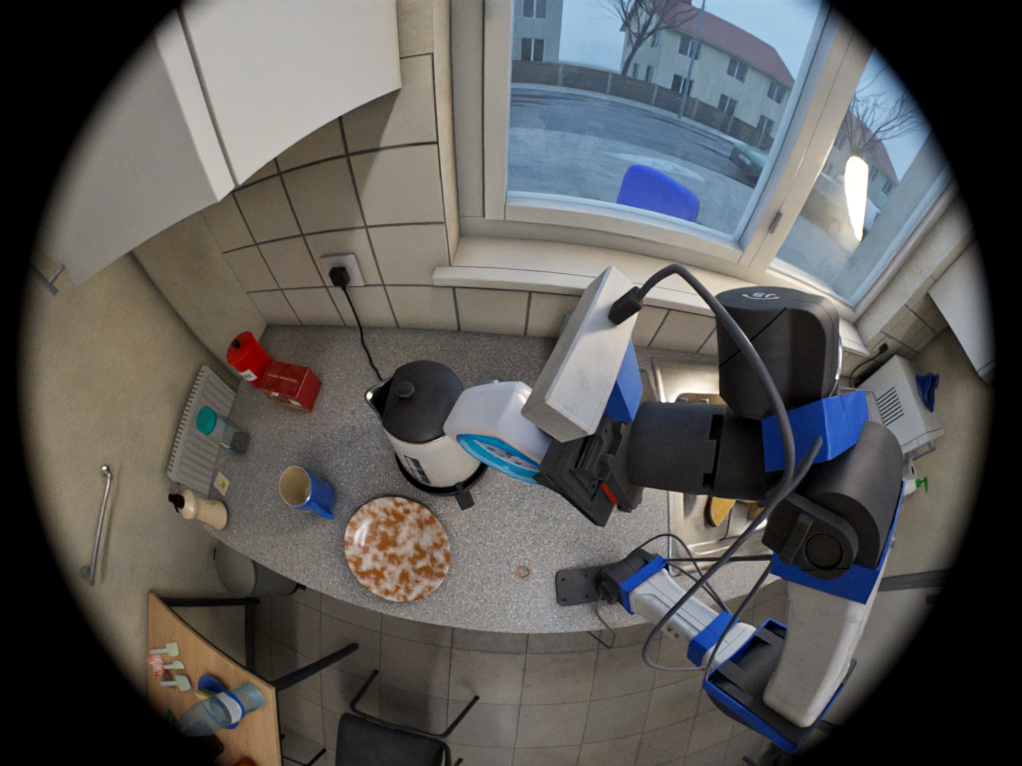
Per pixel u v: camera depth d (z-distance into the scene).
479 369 0.682
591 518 0.223
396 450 0.433
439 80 0.286
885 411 0.486
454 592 0.447
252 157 0.113
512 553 0.490
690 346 0.706
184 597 0.490
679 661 0.870
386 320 0.716
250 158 0.111
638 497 0.198
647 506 0.531
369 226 0.490
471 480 0.541
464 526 0.513
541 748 0.627
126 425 0.438
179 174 0.075
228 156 0.093
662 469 0.159
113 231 0.080
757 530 0.613
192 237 0.434
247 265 0.544
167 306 0.634
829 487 0.069
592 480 0.179
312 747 0.444
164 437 0.632
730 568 0.439
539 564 0.479
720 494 0.139
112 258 0.101
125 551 0.299
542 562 0.481
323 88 0.145
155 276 0.513
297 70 0.106
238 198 0.384
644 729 0.635
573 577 0.456
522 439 0.229
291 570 0.426
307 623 0.944
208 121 0.065
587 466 0.158
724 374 0.129
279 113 0.116
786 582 0.989
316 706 0.642
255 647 0.760
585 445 0.175
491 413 0.235
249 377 0.590
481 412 0.243
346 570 0.447
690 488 0.151
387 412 0.388
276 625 0.887
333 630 0.954
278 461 0.546
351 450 0.576
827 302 0.082
